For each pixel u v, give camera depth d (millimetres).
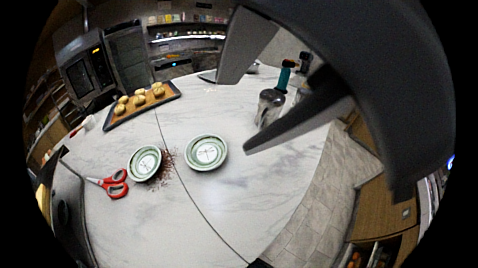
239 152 239
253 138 52
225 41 53
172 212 125
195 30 1871
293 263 318
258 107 277
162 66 1393
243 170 205
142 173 158
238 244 99
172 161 204
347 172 937
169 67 1491
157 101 385
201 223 121
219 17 1994
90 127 208
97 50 472
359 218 368
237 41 53
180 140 251
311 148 252
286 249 438
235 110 366
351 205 597
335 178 907
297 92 308
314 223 577
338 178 899
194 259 69
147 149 198
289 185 179
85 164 109
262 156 233
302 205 738
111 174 134
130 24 647
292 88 589
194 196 155
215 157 215
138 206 112
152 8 954
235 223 127
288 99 465
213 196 160
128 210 97
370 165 931
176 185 165
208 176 189
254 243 100
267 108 248
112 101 1086
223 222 127
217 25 2056
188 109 357
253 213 141
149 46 1416
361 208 435
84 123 189
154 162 184
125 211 92
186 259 66
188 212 131
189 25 1704
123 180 134
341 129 1633
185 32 1756
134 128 262
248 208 147
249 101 420
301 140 274
